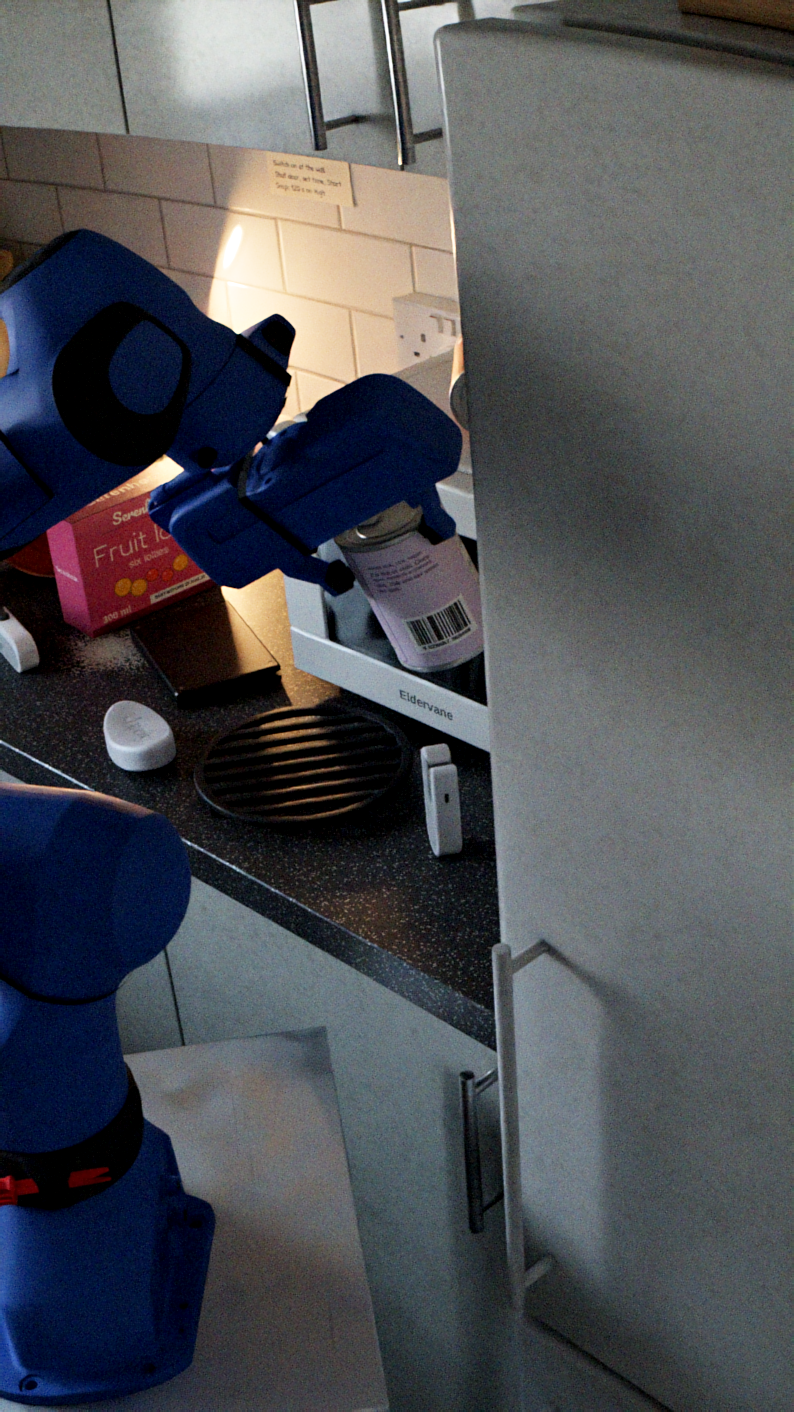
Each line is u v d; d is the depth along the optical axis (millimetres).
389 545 1199
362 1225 1863
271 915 1562
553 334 922
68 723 1724
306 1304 1396
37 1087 1268
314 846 1566
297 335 1973
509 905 1272
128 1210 1343
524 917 1269
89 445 999
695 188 788
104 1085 1300
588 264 870
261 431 1109
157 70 1376
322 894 1525
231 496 1167
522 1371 1649
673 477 933
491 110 833
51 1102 1280
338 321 1914
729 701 1011
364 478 1138
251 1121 1516
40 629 1844
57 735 1712
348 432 1094
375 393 1092
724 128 747
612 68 761
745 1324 1363
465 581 1240
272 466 1143
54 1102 1281
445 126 863
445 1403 1961
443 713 1613
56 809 1138
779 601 938
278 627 1799
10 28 1442
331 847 1564
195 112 1389
